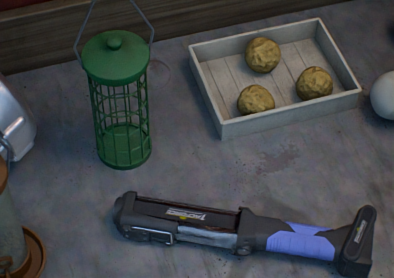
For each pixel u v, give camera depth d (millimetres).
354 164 1162
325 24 1337
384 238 1087
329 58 1274
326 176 1149
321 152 1175
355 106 1223
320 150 1177
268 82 1253
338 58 1238
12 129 1054
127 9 1229
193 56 1228
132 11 1236
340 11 1357
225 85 1248
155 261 1064
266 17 1341
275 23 1337
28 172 1149
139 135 1181
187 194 1129
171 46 1302
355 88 1202
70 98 1234
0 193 891
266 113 1162
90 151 1173
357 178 1147
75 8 1194
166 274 1052
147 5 1236
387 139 1191
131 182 1140
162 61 1282
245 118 1156
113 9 1220
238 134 1185
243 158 1167
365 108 1227
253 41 1238
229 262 1064
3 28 1180
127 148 1167
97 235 1087
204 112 1219
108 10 1219
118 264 1060
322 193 1131
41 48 1237
